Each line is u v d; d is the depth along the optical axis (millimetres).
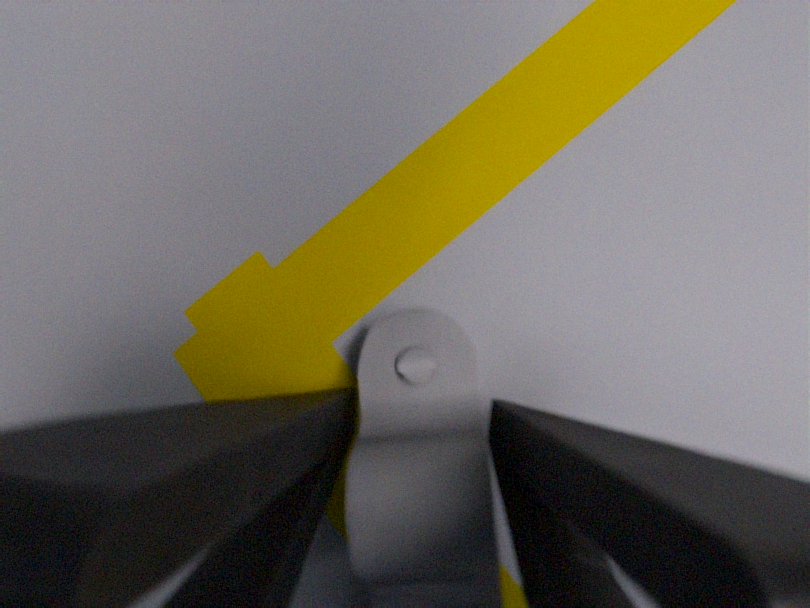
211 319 127
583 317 116
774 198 116
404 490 83
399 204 126
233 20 143
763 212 115
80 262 135
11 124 146
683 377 111
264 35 141
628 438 70
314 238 127
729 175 118
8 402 130
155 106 141
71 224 137
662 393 111
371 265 124
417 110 131
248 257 129
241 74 139
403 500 83
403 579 92
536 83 128
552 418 85
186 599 69
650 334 113
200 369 125
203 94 139
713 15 125
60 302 133
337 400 94
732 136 119
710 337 112
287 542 77
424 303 121
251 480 59
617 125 123
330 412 90
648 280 116
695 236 116
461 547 81
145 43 145
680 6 127
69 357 130
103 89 144
